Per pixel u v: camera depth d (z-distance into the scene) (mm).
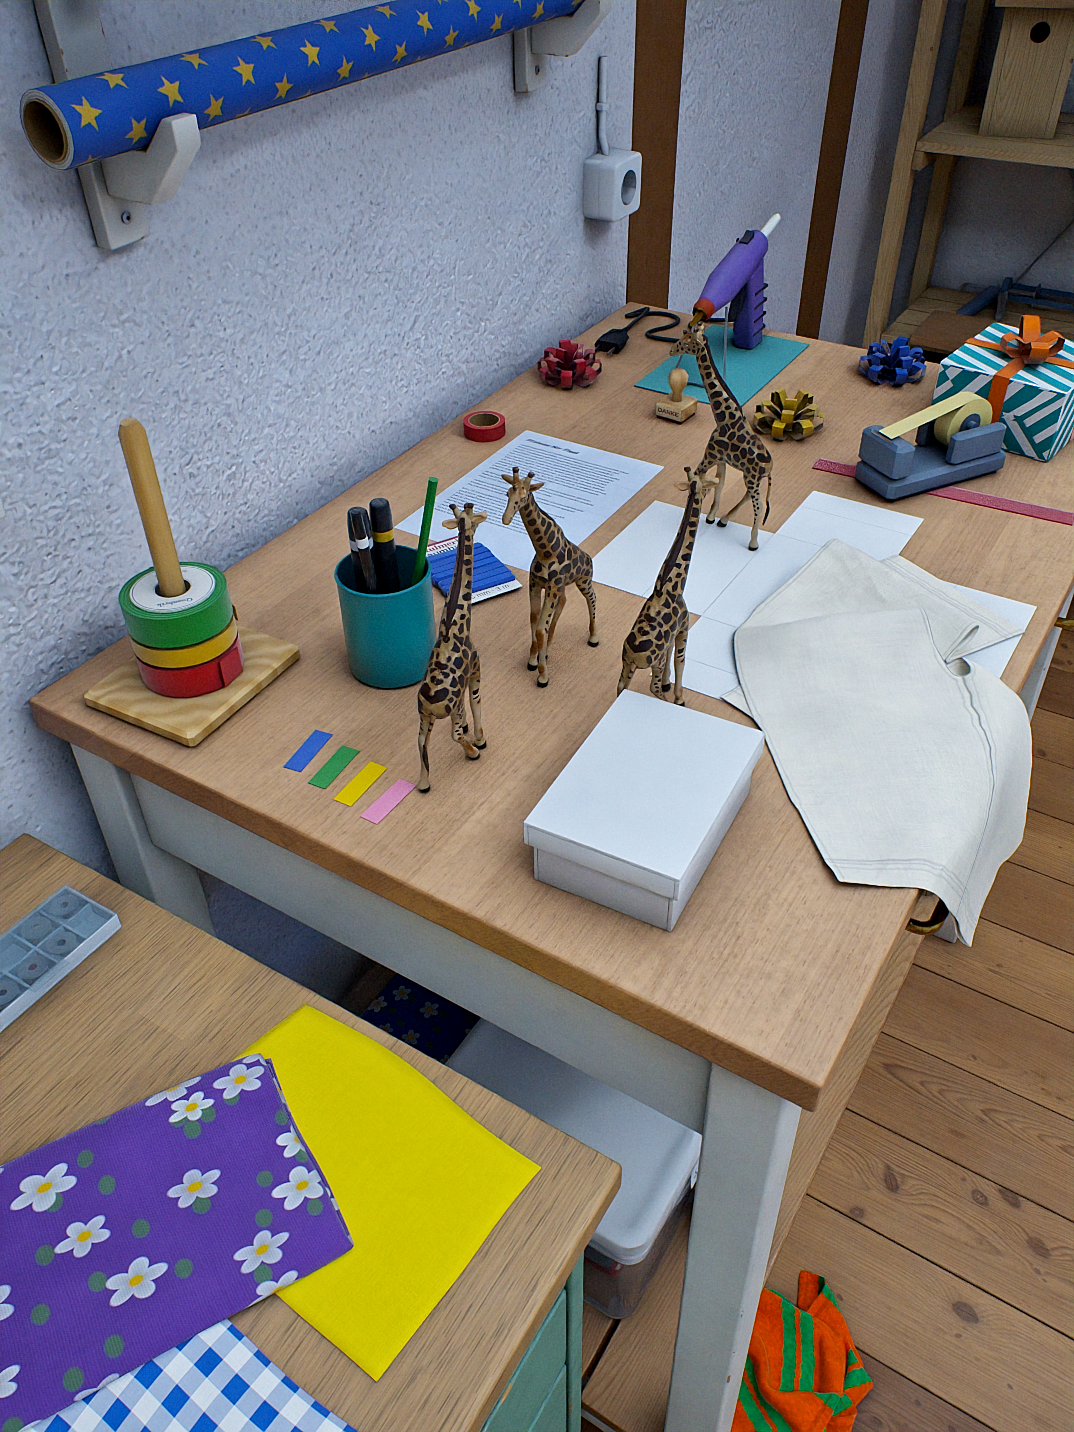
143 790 951
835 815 795
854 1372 1300
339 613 996
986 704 867
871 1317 1372
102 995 826
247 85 820
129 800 961
